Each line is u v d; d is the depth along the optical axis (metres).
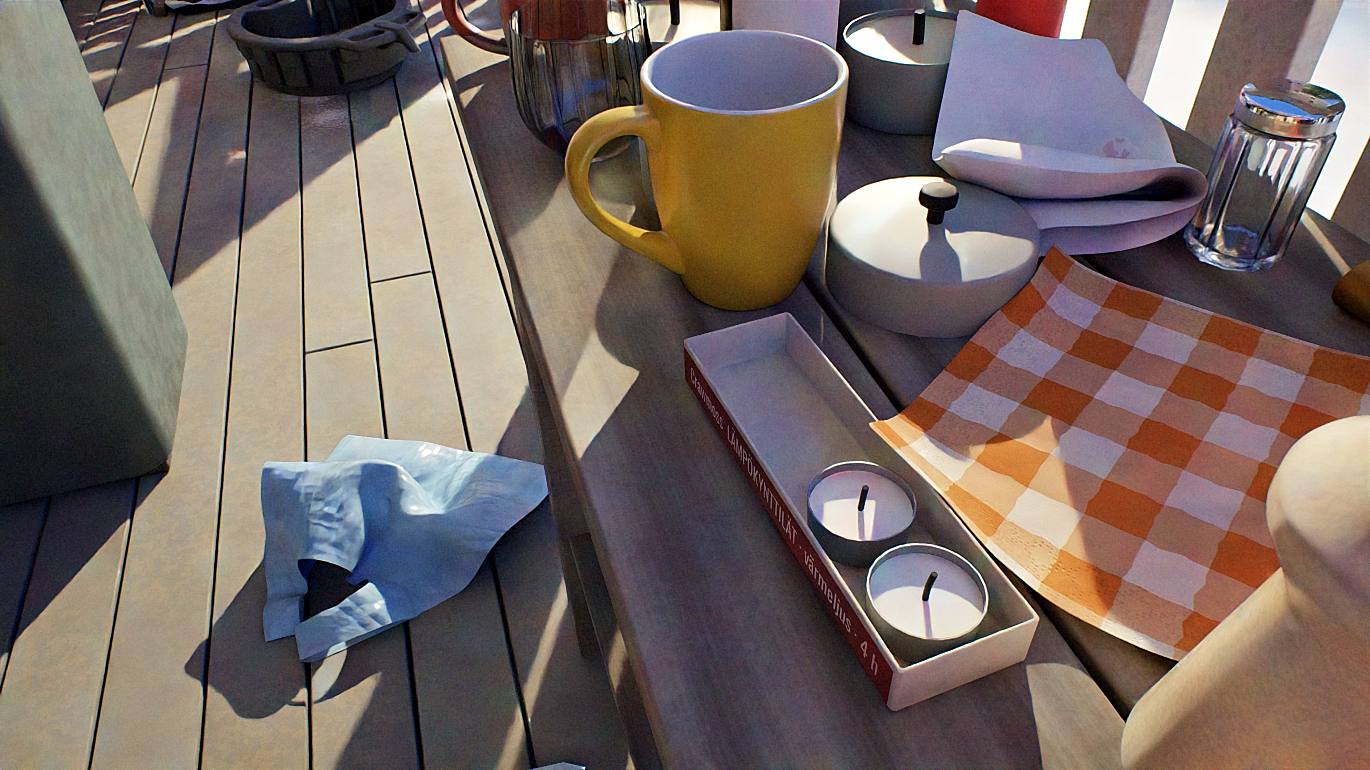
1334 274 0.460
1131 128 0.525
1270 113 0.418
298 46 2.292
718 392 0.376
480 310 1.707
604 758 1.057
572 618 1.141
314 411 1.514
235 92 2.472
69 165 1.212
